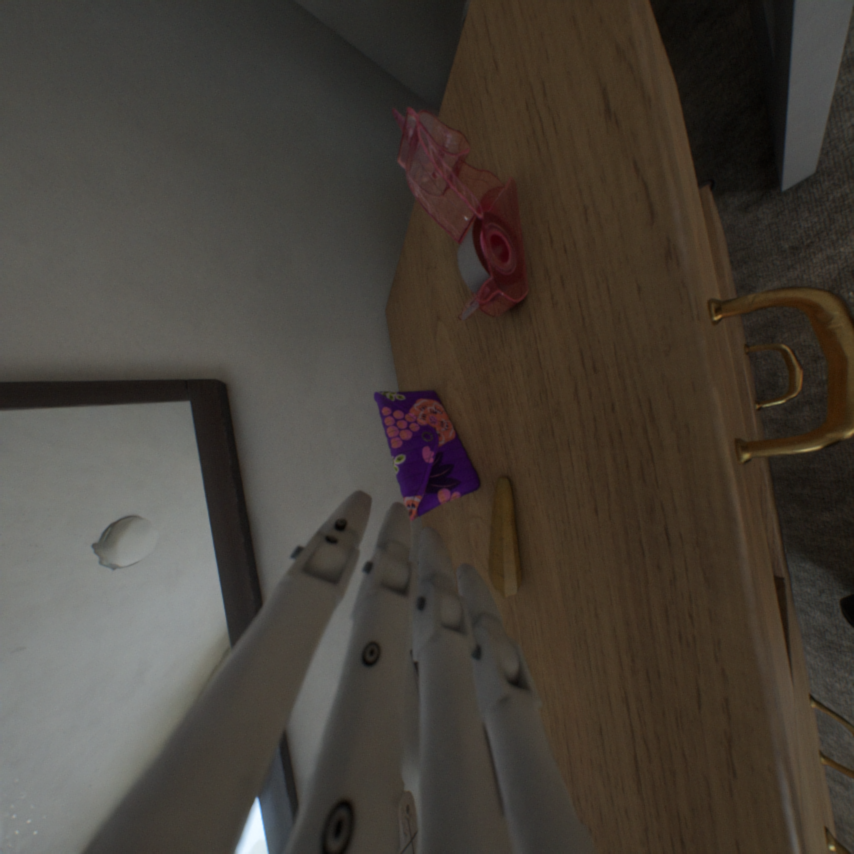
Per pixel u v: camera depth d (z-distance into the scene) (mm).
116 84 329
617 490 112
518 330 154
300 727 368
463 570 81
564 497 142
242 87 419
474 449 233
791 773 82
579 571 140
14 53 281
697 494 86
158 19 362
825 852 212
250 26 436
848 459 397
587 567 134
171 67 365
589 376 116
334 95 520
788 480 456
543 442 150
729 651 84
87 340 292
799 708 209
